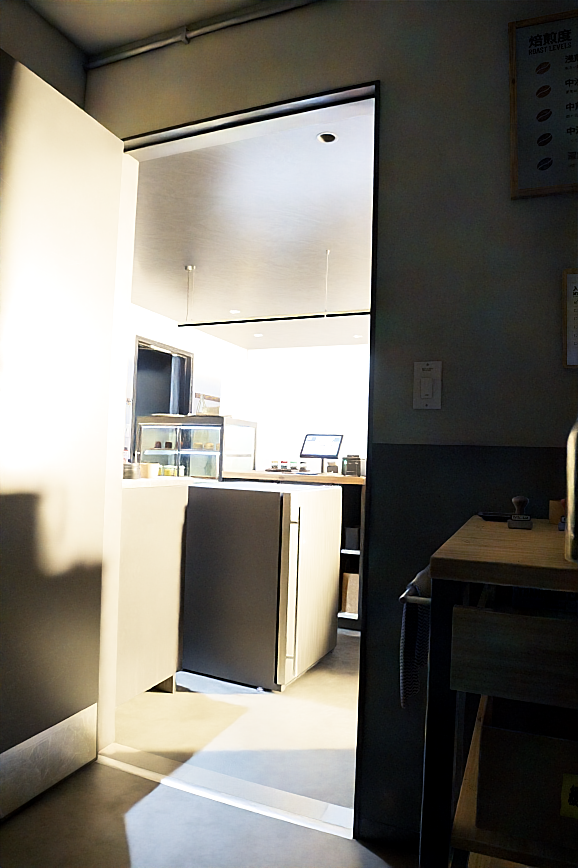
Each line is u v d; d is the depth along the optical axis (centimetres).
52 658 162.0
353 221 334.7
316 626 266.9
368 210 318.7
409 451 146.5
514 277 138.3
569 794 73.9
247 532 249.1
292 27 165.1
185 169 278.0
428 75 148.6
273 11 165.8
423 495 144.6
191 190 300.8
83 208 170.4
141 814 153.6
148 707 221.7
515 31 138.3
